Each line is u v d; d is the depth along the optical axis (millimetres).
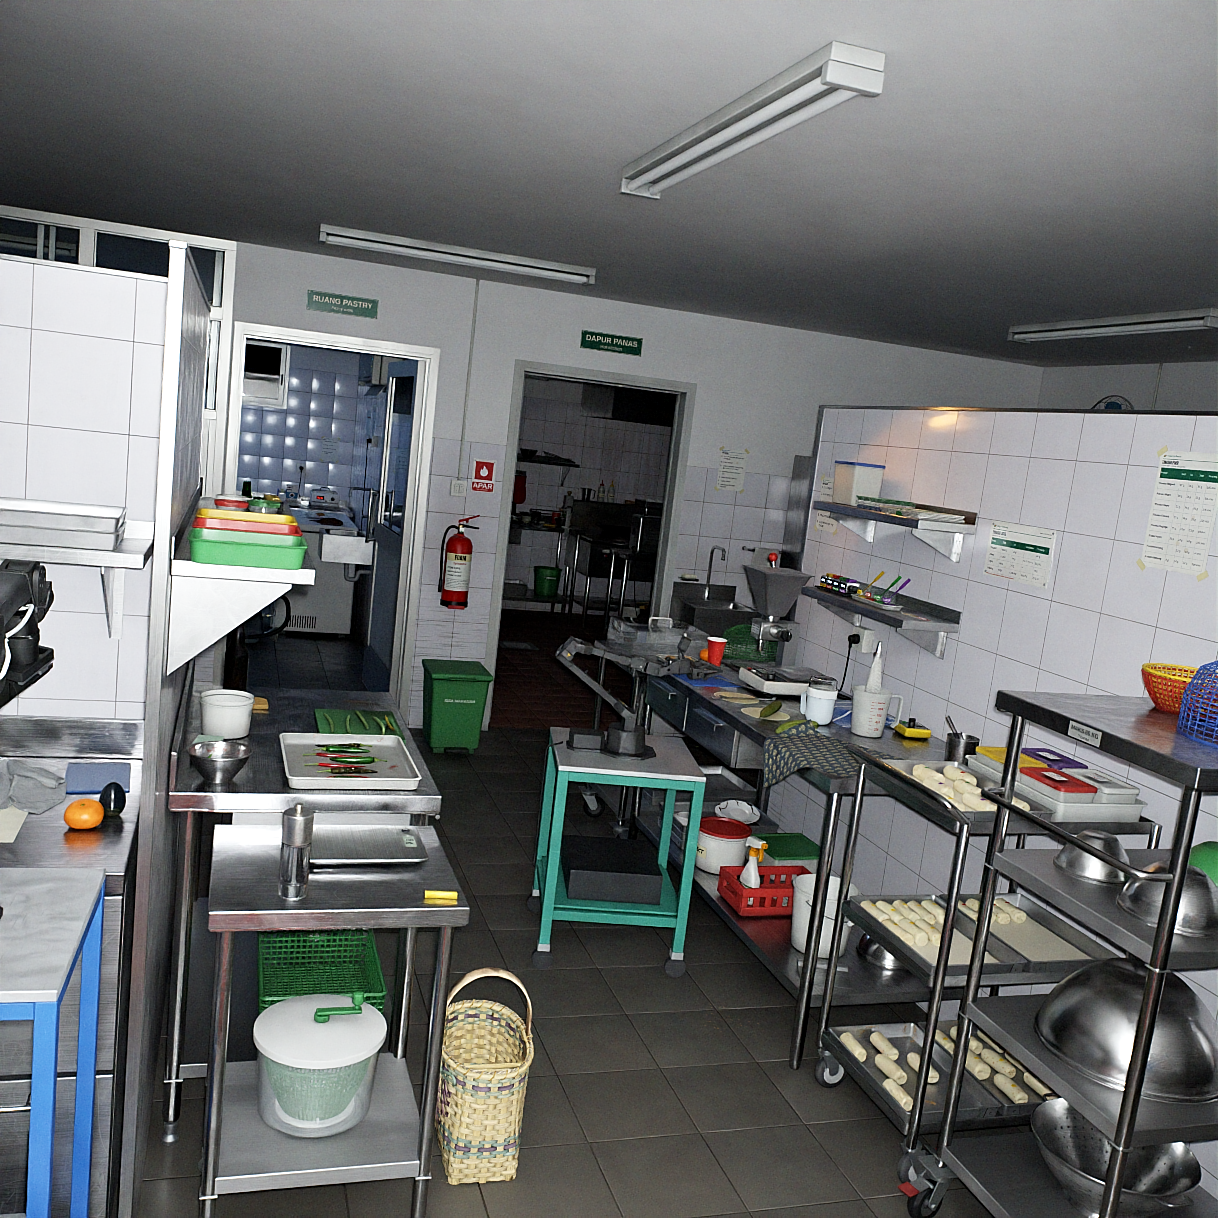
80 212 5305
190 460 2593
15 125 3583
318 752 2861
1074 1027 2377
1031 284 4308
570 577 11137
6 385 2408
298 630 8536
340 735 2943
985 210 3221
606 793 4974
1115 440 3073
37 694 2536
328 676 7396
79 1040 1948
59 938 1675
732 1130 2951
